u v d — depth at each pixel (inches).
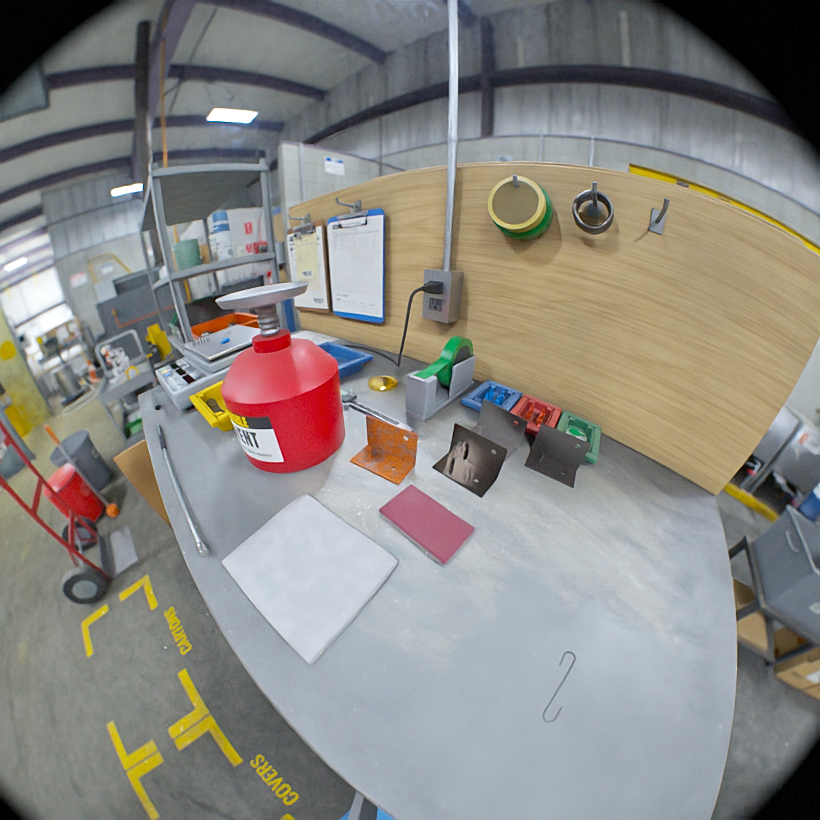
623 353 14.52
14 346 61.38
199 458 16.37
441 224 18.44
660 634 6.83
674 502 12.51
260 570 10.42
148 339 71.15
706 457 12.19
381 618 9.27
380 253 23.03
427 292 19.55
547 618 8.72
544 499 13.71
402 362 28.36
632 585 9.03
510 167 12.25
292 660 7.79
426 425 19.20
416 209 18.85
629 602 8.44
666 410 13.69
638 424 15.81
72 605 29.27
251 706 25.75
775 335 5.45
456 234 18.22
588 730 4.88
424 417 19.09
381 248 22.62
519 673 7.19
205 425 19.52
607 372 16.05
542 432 15.72
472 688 7.00
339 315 31.68
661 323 11.54
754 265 4.87
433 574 10.74
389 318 28.02
